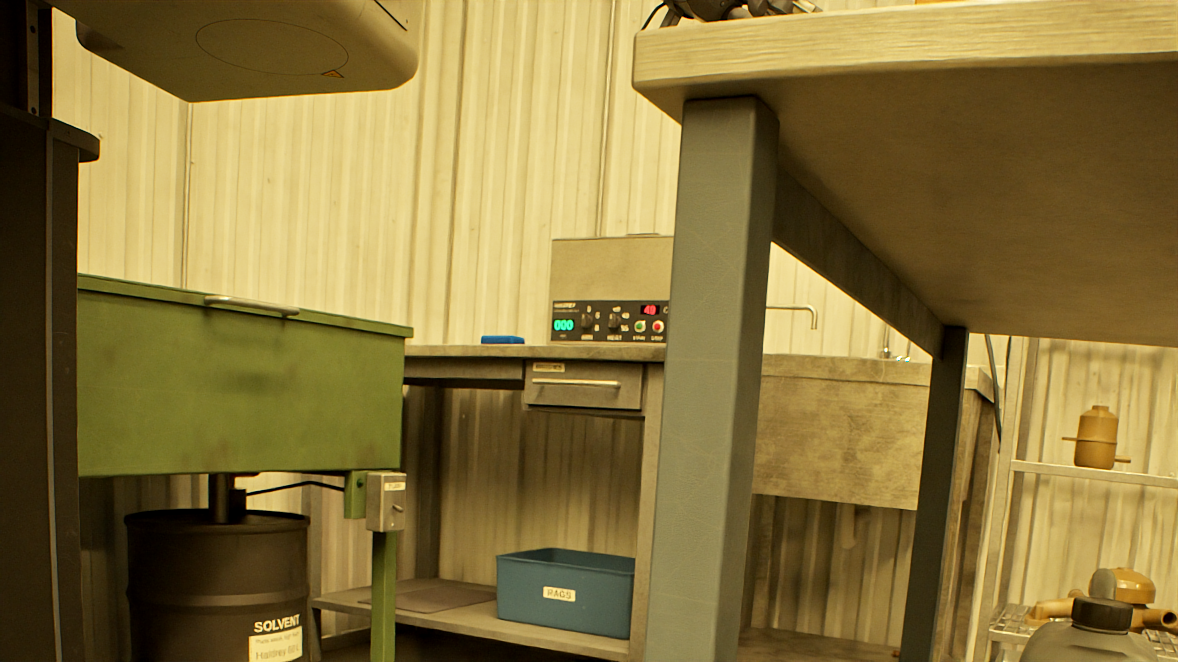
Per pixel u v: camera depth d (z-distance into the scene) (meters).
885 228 0.695
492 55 2.879
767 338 2.661
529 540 3.132
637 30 2.672
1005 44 0.372
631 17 2.672
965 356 1.186
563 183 2.861
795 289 2.617
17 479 0.716
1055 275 0.788
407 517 3.233
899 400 1.961
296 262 2.610
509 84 2.880
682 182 0.465
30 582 0.743
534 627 2.538
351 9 0.684
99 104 1.983
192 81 0.825
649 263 2.206
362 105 2.709
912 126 0.464
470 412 3.139
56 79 1.884
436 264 3.083
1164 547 2.324
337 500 2.916
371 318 2.933
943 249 0.744
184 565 1.852
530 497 3.103
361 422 1.960
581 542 3.028
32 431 0.724
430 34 2.874
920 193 0.588
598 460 2.974
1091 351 2.313
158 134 2.133
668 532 0.502
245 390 1.670
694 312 0.475
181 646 1.889
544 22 2.770
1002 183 0.544
